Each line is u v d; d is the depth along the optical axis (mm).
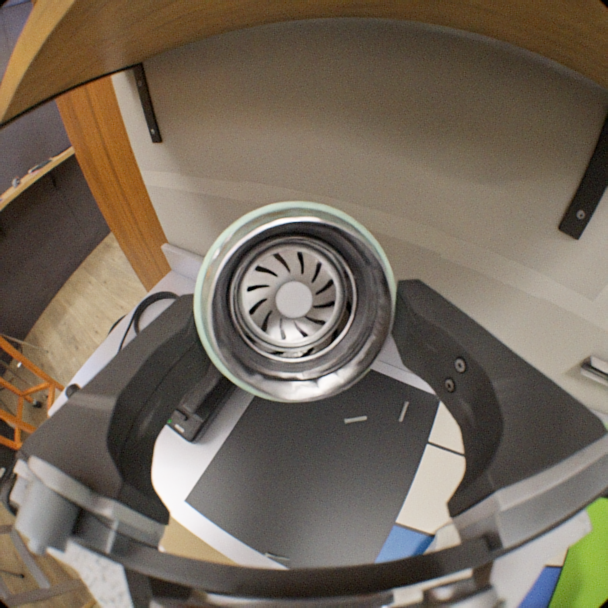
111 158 603
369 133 206
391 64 151
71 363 1413
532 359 274
